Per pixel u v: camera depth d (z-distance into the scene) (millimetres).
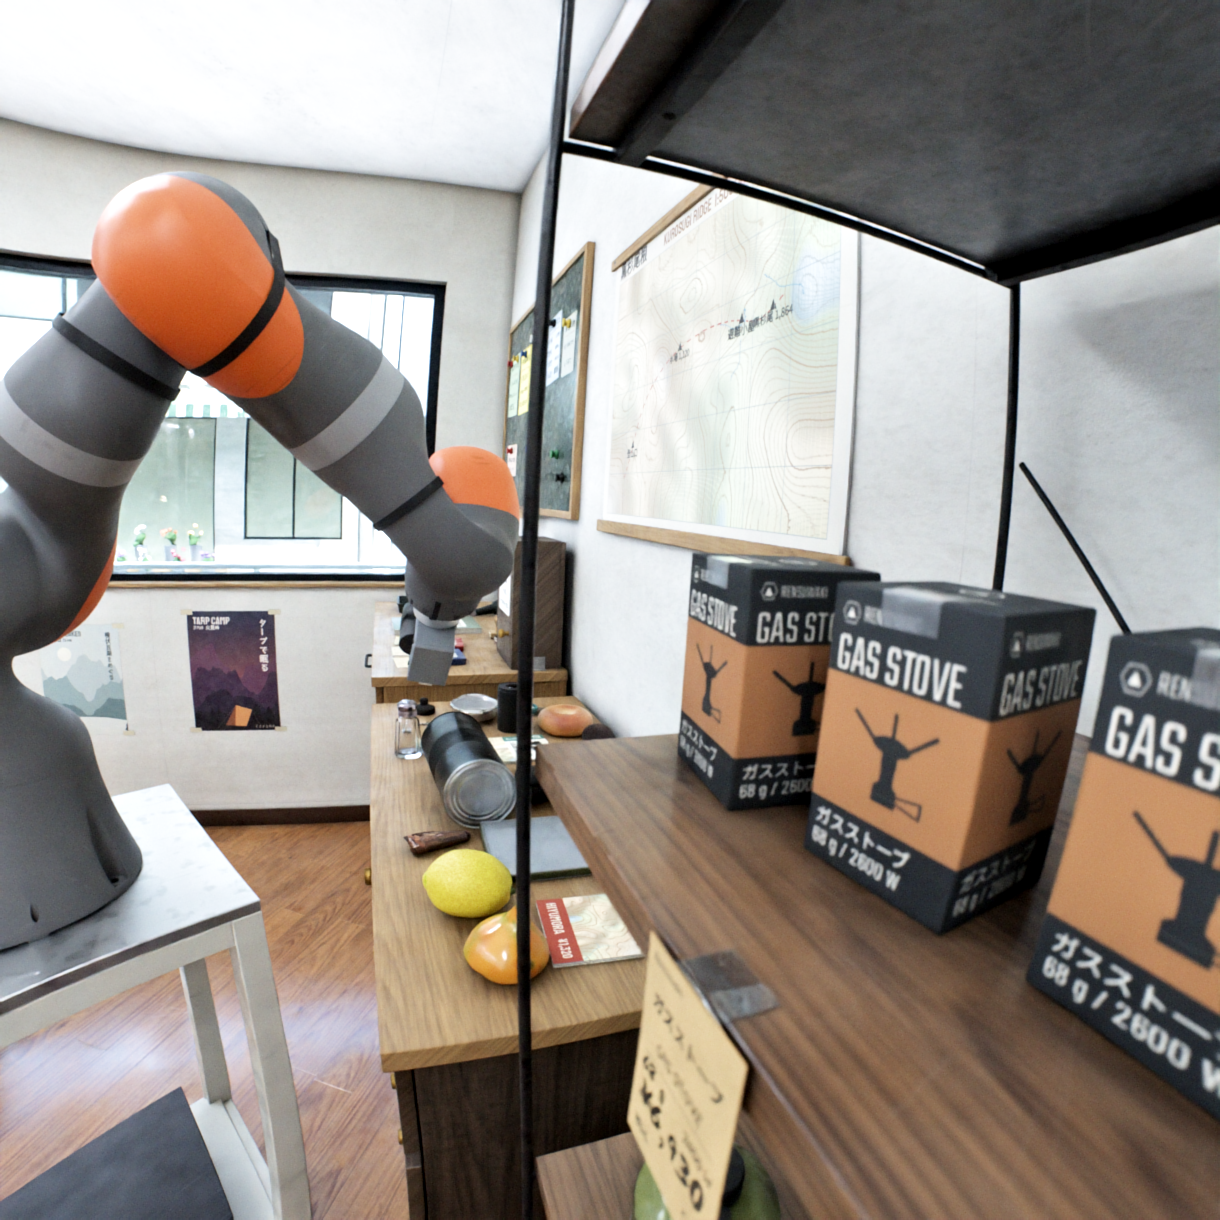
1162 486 338
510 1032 483
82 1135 1029
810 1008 145
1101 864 133
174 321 406
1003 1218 92
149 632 2040
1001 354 448
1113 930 129
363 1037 1342
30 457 449
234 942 623
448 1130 484
